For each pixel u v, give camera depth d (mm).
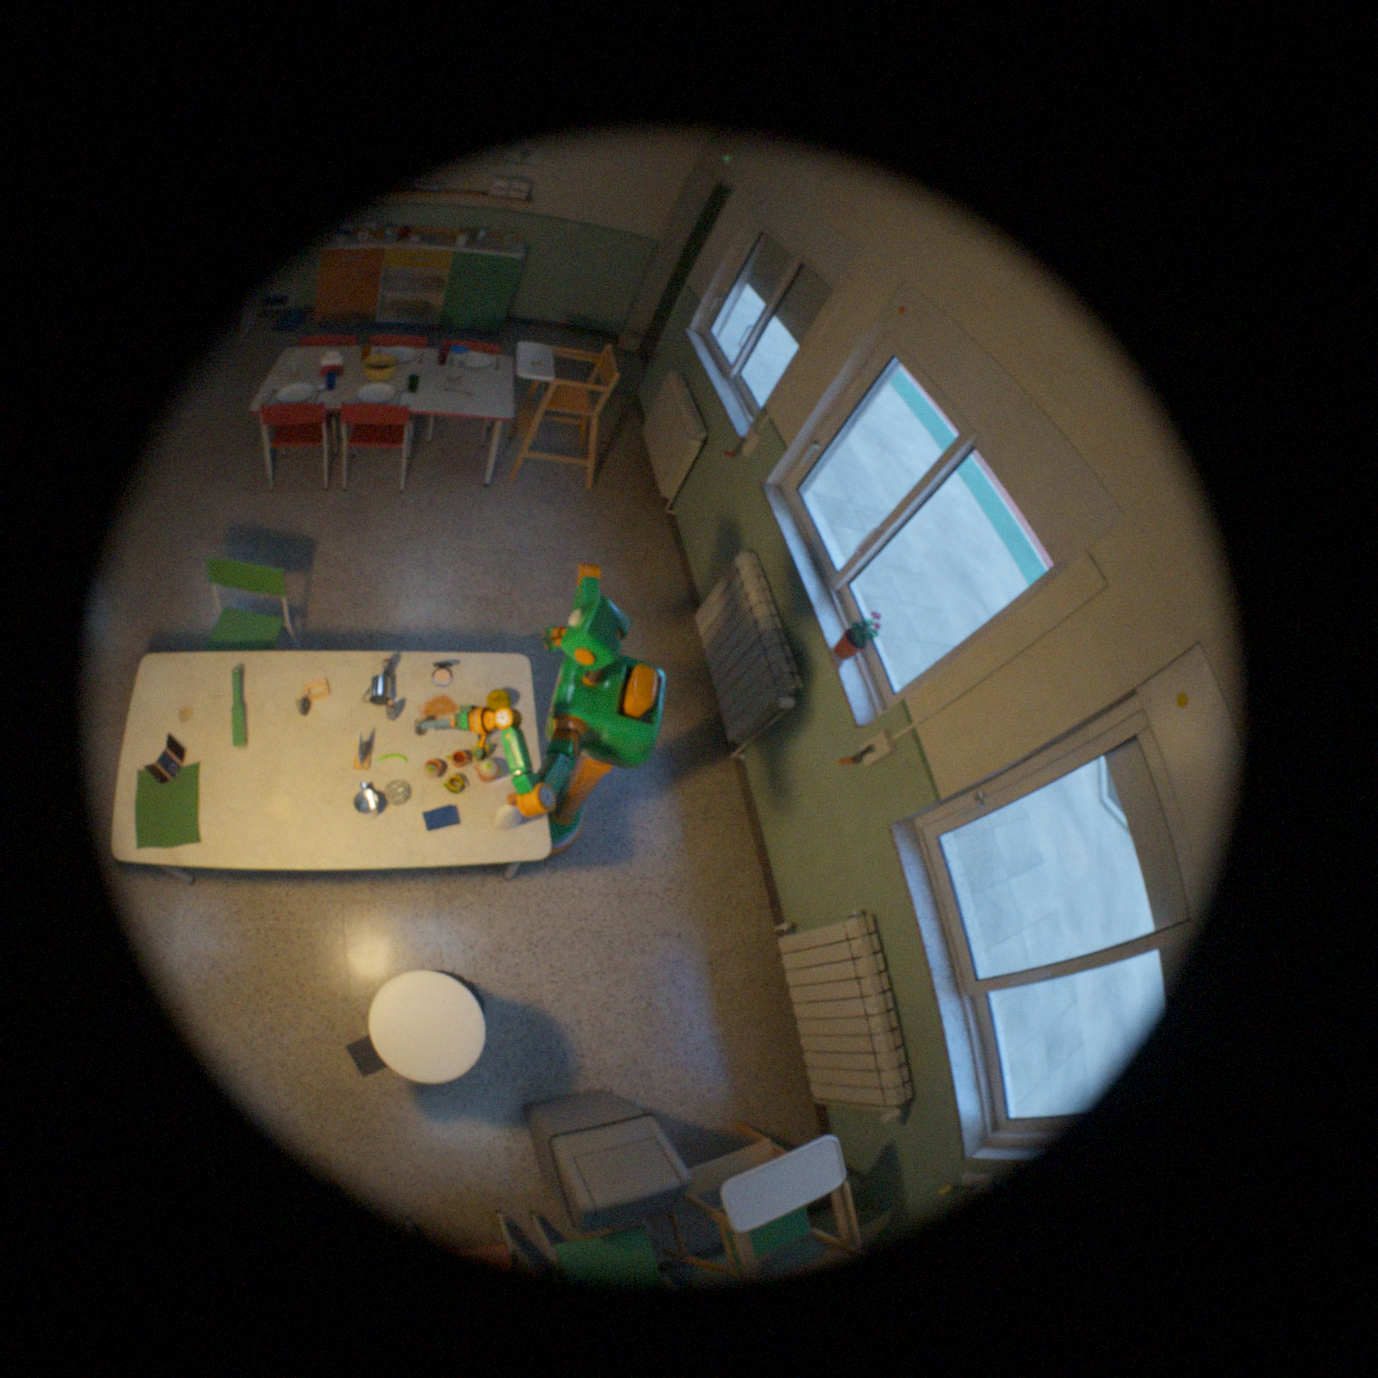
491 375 3025
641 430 4264
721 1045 2257
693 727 3041
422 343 2965
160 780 1316
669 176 3408
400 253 3231
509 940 2179
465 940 2110
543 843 1803
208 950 1625
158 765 1361
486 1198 1571
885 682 2211
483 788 1815
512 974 2113
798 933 2288
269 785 1524
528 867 2362
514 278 3780
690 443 3166
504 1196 1602
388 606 2698
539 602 3063
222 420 2816
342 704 1751
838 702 2280
